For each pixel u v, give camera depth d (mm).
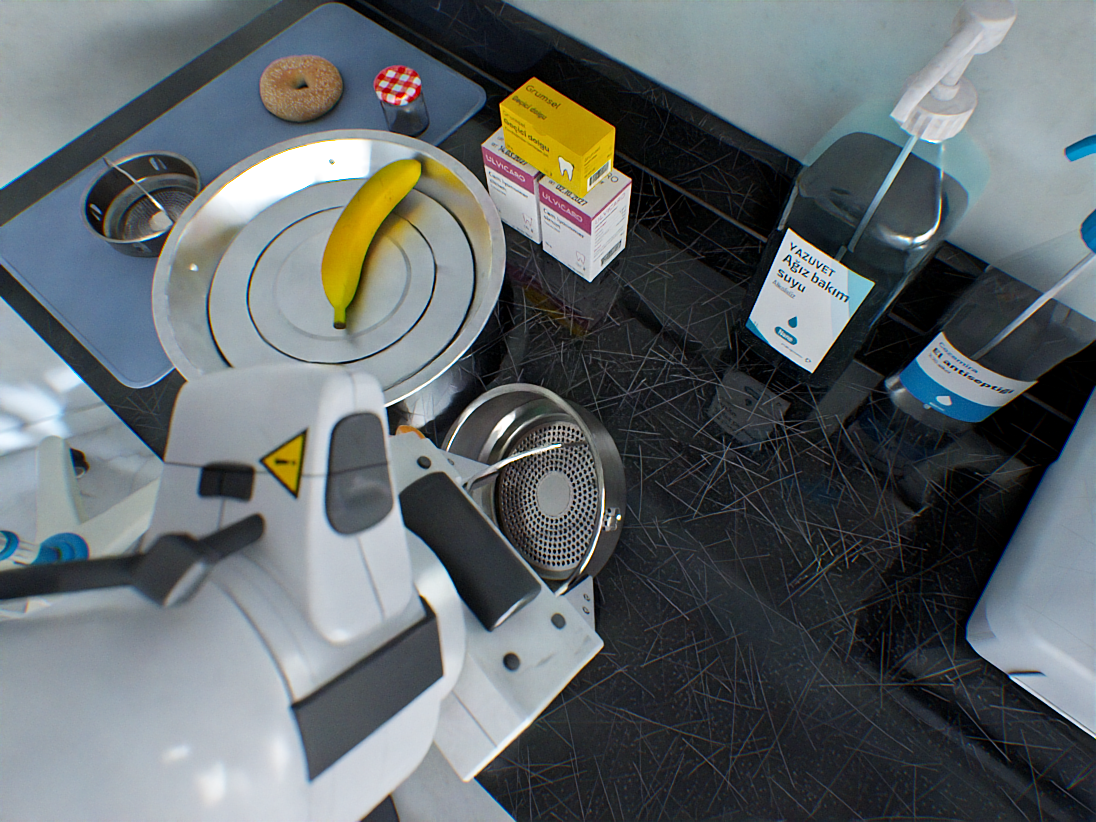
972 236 510
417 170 620
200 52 884
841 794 437
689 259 623
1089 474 391
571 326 595
